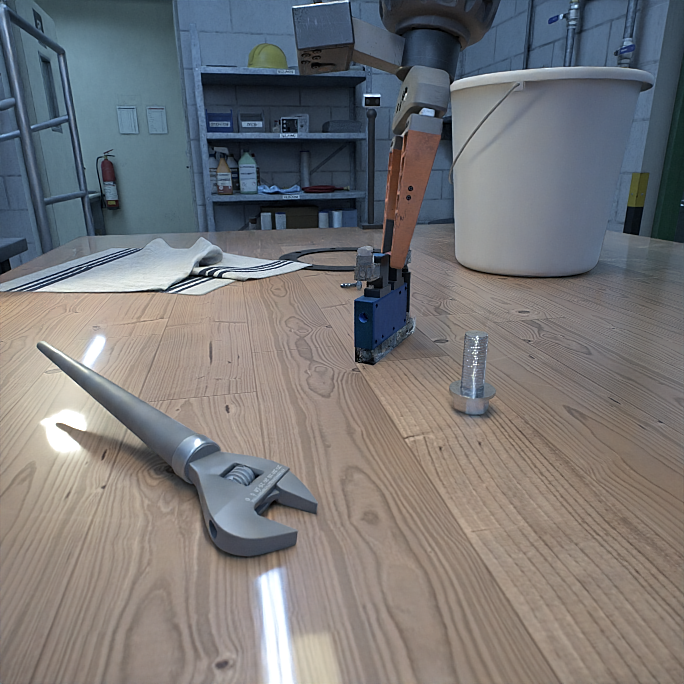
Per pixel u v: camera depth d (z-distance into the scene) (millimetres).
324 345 499
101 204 6202
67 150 3893
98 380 342
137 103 6063
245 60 3175
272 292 707
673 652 184
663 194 2084
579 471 292
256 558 230
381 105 3432
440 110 400
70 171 3924
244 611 203
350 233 1296
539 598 207
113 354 481
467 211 802
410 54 424
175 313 612
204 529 249
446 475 290
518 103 691
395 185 490
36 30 1550
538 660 182
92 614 202
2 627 197
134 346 502
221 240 1199
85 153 6106
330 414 361
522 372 430
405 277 505
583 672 177
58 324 574
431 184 3675
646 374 424
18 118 1410
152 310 625
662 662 180
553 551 232
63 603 207
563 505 263
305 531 247
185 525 252
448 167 3663
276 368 444
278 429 342
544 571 221
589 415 356
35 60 3307
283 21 3154
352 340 512
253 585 215
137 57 5920
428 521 253
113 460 308
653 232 2148
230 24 3098
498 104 680
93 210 6237
